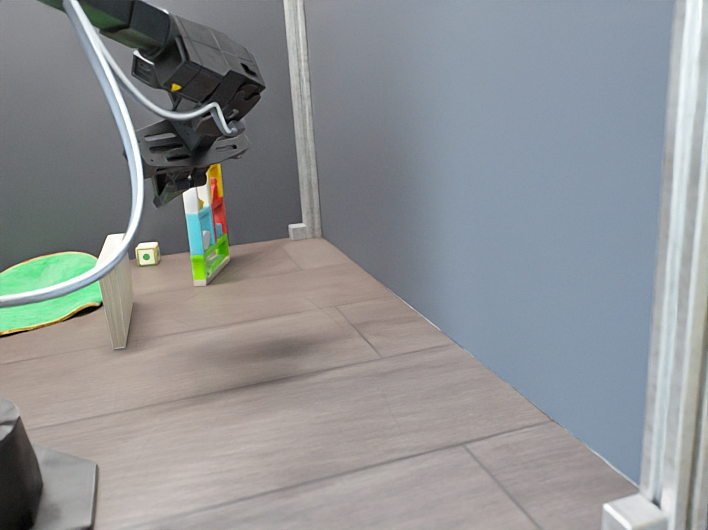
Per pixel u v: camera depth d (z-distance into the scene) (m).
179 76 0.548
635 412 0.466
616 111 0.439
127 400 0.658
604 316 0.483
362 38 0.889
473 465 0.514
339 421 0.592
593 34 0.450
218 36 0.603
